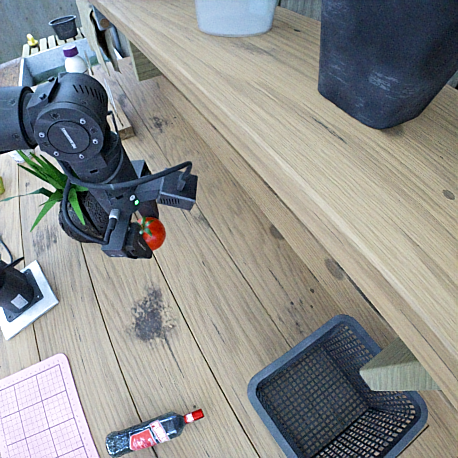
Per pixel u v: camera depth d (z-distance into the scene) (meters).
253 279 0.521
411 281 0.090
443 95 0.174
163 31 0.243
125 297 0.499
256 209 0.621
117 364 0.428
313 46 0.217
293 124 0.144
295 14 0.283
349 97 0.142
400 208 0.110
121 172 0.264
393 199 0.113
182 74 0.187
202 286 0.513
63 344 0.443
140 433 0.338
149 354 0.439
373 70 0.118
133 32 0.257
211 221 0.602
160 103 0.897
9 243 0.568
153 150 0.747
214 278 0.523
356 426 0.354
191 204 0.301
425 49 0.094
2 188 0.657
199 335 0.459
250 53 0.204
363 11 0.102
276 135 0.138
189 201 0.296
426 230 0.103
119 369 0.423
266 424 0.284
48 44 1.652
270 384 0.409
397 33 0.096
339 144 0.134
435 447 0.336
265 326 0.468
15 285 0.435
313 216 0.120
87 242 0.567
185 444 0.359
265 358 0.436
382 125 0.140
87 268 0.535
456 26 0.084
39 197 0.650
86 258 0.547
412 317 0.088
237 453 0.352
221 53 0.204
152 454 0.349
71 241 0.572
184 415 0.366
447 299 0.085
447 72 0.116
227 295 0.502
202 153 0.737
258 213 0.614
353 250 0.104
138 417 0.381
